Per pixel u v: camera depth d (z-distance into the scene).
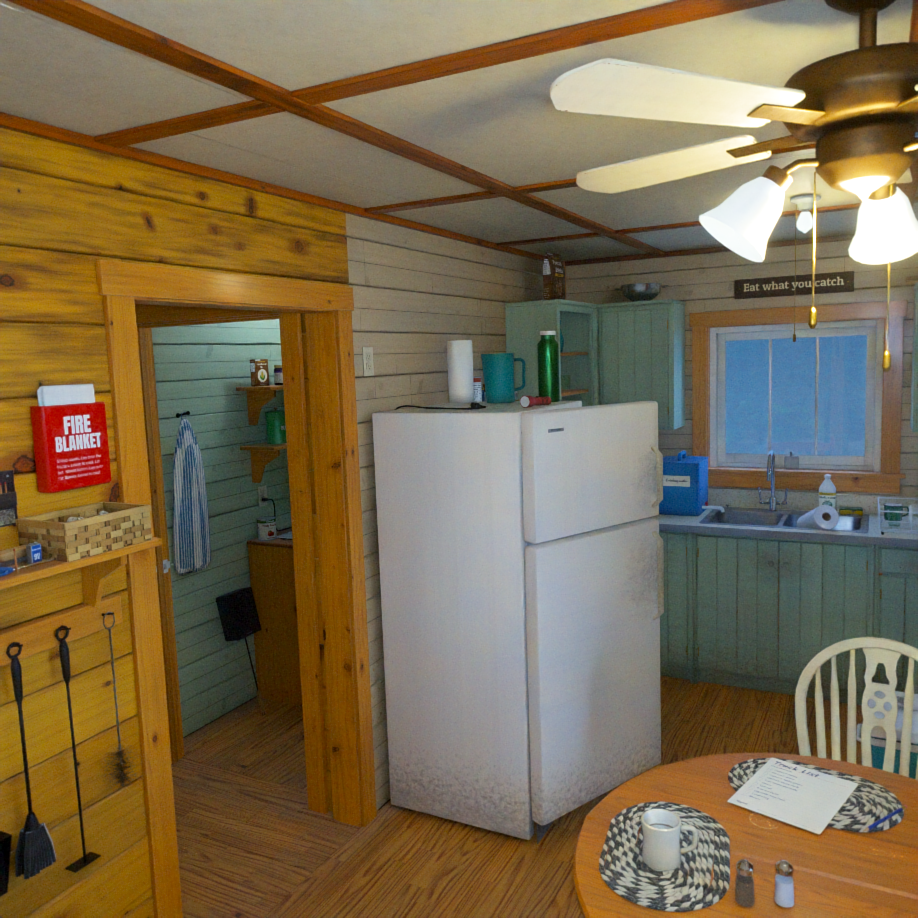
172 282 2.301
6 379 1.893
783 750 3.739
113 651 2.173
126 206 2.181
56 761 2.030
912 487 4.405
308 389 3.156
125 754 2.128
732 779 2.078
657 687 3.388
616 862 1.756
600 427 3.060
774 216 1.345
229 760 3.832
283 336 3.154
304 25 1.435
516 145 2.292
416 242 3.536
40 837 1.924
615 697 3.220
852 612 4.079
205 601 4.194
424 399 3.626
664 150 2.412
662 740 3.874
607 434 3.087
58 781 2.036
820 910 1.595
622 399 4.757
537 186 2.804
